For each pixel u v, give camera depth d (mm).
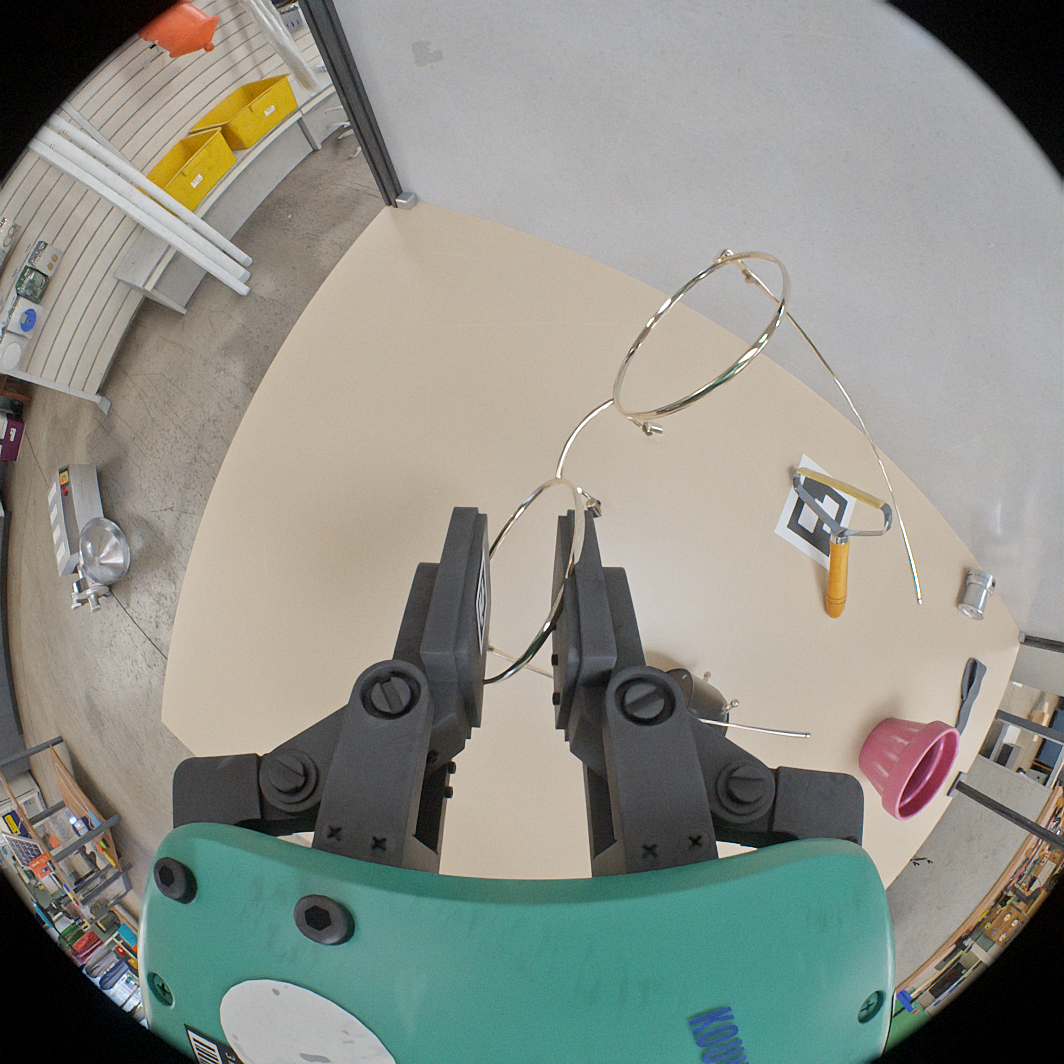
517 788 393
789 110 117
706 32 85
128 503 1101
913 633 398
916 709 397
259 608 395
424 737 52
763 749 395
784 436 401
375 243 402
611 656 60
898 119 65
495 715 395
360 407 398
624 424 400
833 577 364
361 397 399
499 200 358
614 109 188
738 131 159
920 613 399
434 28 127
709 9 64
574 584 73
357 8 91
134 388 1108
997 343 141
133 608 1095
